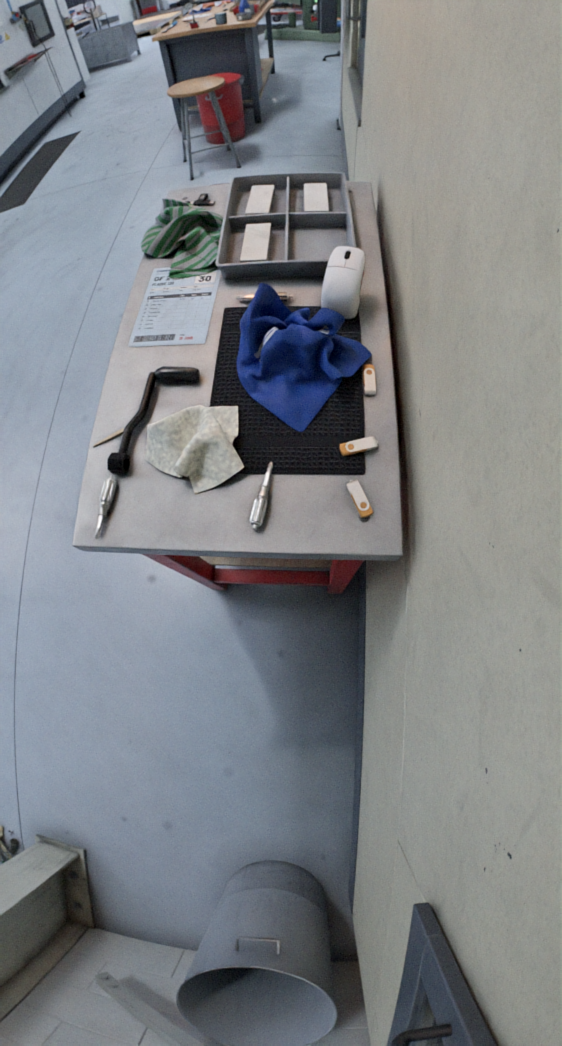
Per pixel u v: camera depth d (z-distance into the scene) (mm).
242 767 1314
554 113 150
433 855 382
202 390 675
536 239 218
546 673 228
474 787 312
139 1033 580
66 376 1731
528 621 260
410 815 507
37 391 1719
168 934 1122
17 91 1887
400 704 650
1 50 1377
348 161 1662
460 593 405
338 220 756
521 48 145
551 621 230
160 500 628
